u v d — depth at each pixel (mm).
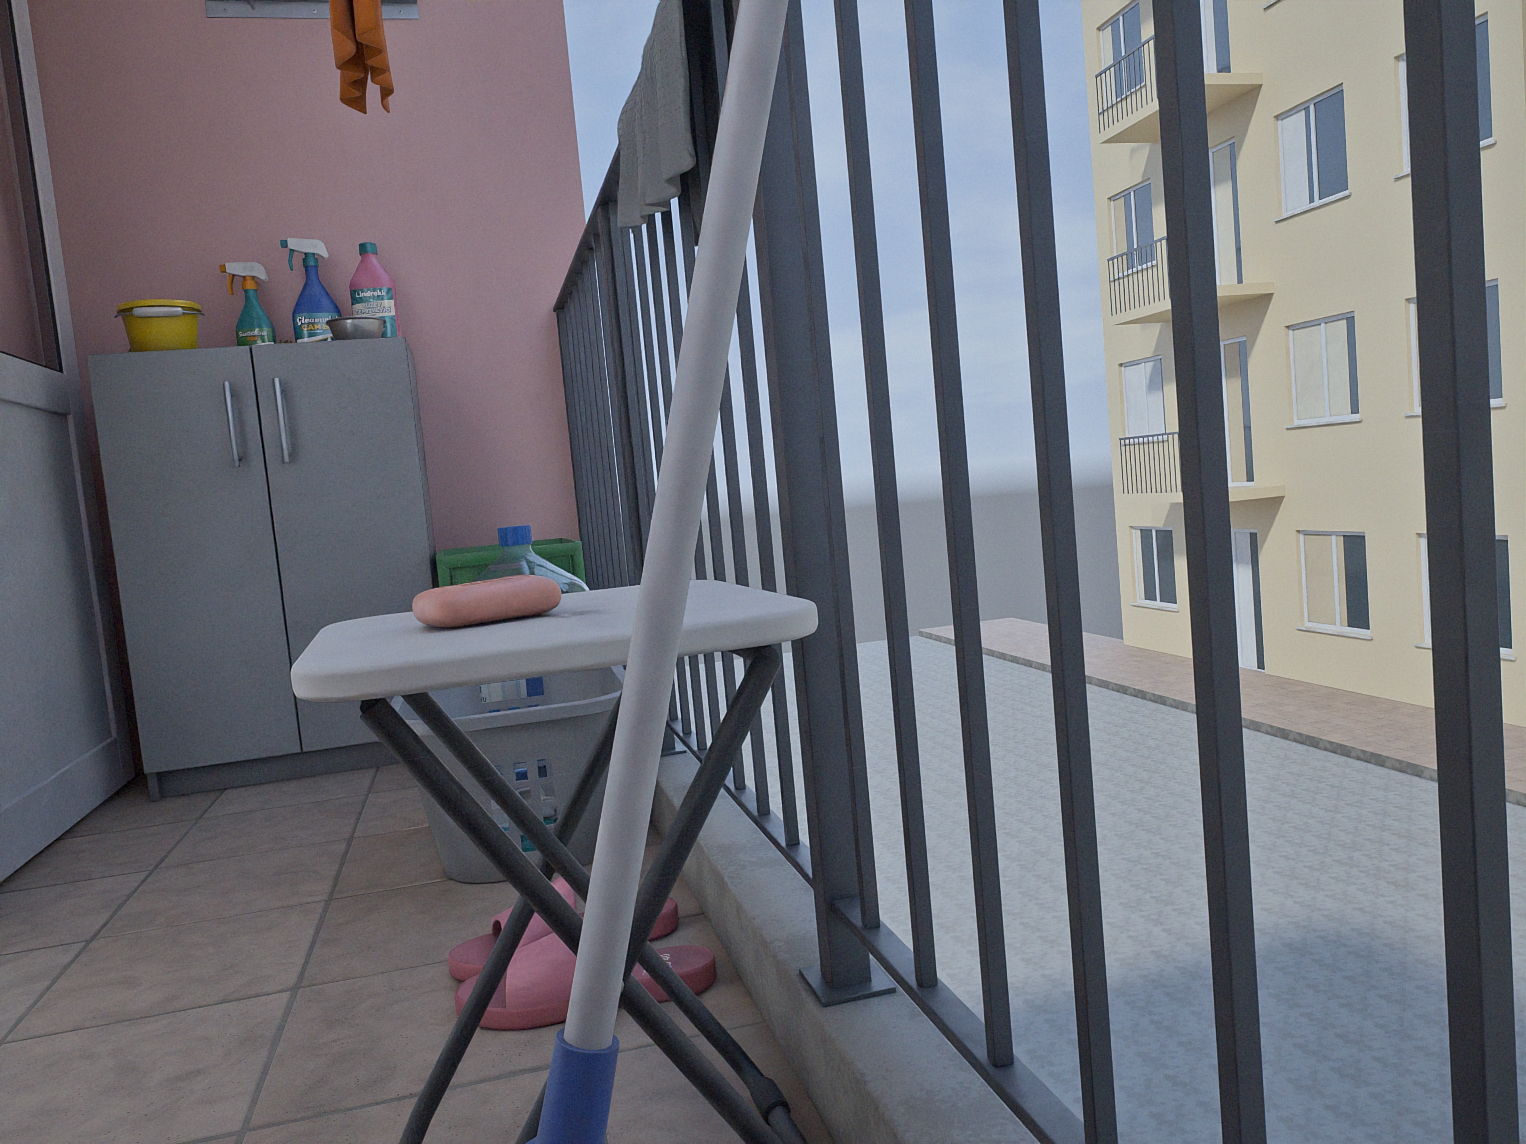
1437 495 308
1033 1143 704
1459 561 303
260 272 2497
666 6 1044
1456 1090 324
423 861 1718
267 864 1776
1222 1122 437
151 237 2511
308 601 2303
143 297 2514
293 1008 1236
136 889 1716
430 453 2682
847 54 705
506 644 638
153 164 2504
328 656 660
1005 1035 647
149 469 2217
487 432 2712
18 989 1365
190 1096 1065
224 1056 1139
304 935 1453
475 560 2308
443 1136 957
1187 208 399
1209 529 409
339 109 2591
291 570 2292
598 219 1799
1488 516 303
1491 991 313
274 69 2553
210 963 1388
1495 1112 315
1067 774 527
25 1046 1206
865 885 857
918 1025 866
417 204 2644
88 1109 1058
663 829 1673
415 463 2339
